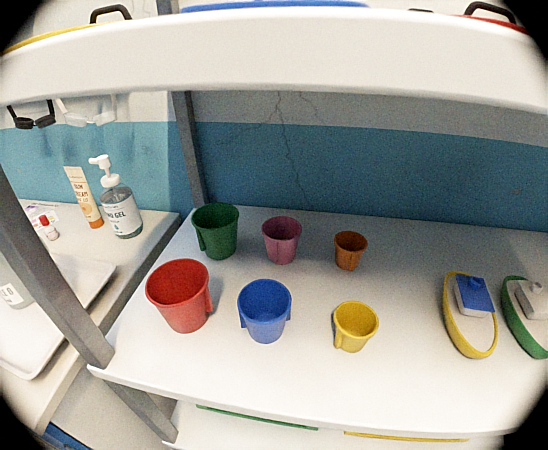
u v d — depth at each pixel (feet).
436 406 1.032
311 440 1.953
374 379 1.145
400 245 1.833
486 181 1.804
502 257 1.703
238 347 1.286
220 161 2.094
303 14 0.305
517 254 1.718
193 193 2.157
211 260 1.757
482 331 1.176
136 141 2.116
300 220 2.082
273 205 2.245
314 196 2.129
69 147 2.258
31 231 0.803
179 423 2.053
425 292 1.511
